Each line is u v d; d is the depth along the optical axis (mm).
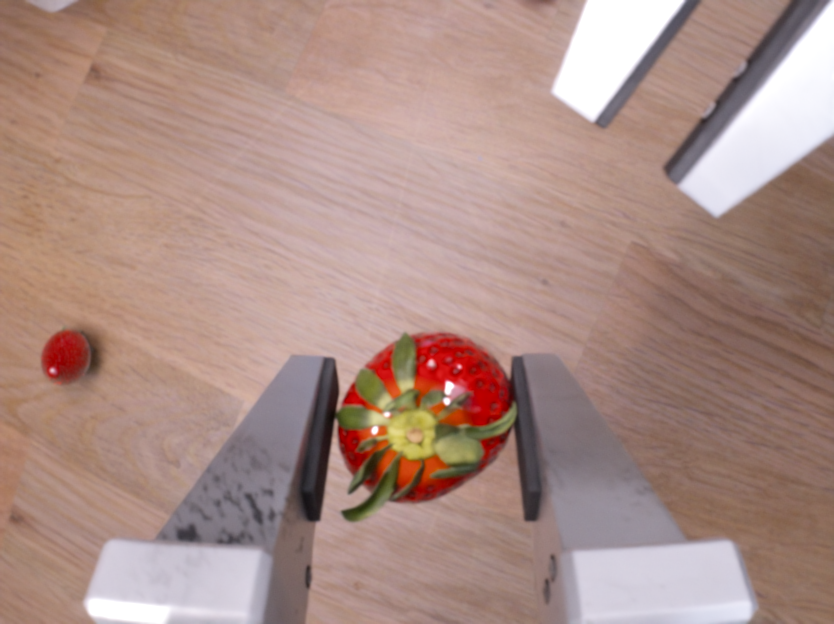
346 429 117
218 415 394
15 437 400
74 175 396
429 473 115
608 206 383
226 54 391
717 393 381
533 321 385
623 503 90
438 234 387
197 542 85
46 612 401
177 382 394
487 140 385
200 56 392
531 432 111
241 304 392
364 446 112
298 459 101
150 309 395
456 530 388
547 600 92
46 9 397
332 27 388
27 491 400
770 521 380
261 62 390
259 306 392
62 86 396
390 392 114
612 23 78
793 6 76
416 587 390
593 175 383
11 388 400
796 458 379
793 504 379
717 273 380
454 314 387
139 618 72
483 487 387
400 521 390
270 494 93
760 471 380
